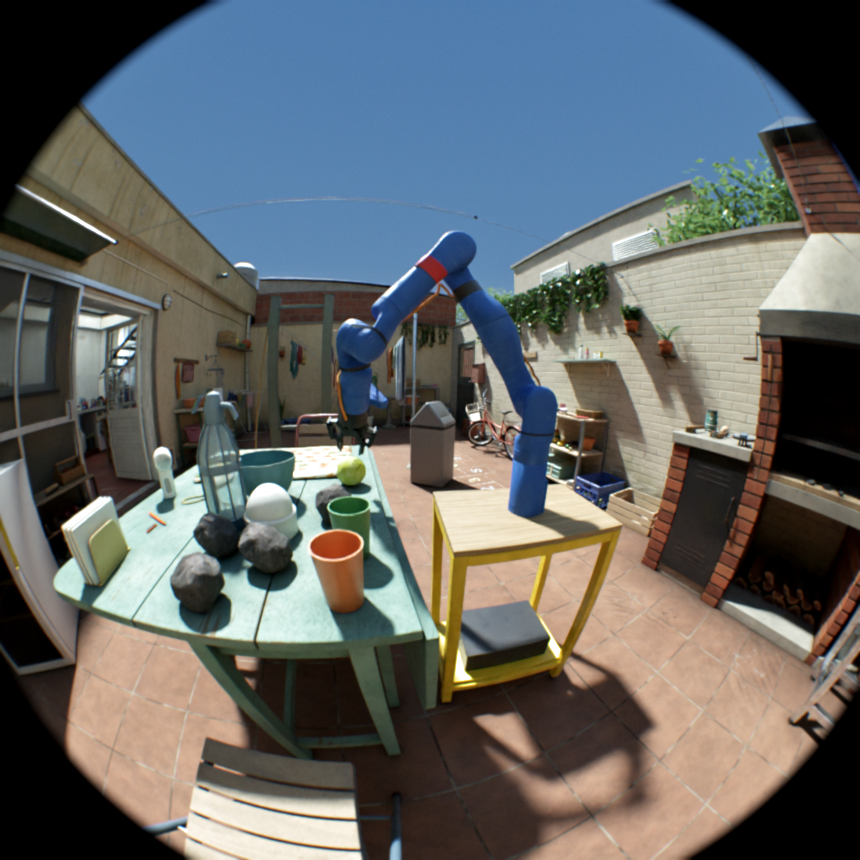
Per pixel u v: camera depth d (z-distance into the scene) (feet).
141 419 6.476
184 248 6.499
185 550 1.209
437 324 21.528
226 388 13.930
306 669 2.421
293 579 1.233
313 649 0.866
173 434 8.308
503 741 1.631
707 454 3.281
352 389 1.847
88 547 0.586
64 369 2.233
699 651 1.969
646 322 6.226
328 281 18.193
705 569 3.023
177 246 5.980
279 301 7.809
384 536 1.776
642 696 1.725
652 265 5.511
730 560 2.564
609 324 7.617
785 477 1.815
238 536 1.378
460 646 2.511
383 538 1.750
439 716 2.005
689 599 3.067
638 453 6.965
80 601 0.394
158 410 7.186
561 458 10.106
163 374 7.375
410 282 1.666
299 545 1.558
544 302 10.522
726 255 3.221
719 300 3.846
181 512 1.636
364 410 2.031
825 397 1.500
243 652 0.925
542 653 2.417
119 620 0.514
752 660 1.225
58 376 2.046
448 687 2.087
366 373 1.827
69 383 2.539
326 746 1.235
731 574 2.474
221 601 0.932
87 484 3.166
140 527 1.250
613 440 7.927
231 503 1.531
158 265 5.502
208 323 10.730
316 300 18.230
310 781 0.549
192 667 1.758
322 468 2.857
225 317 12.685
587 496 7.407
